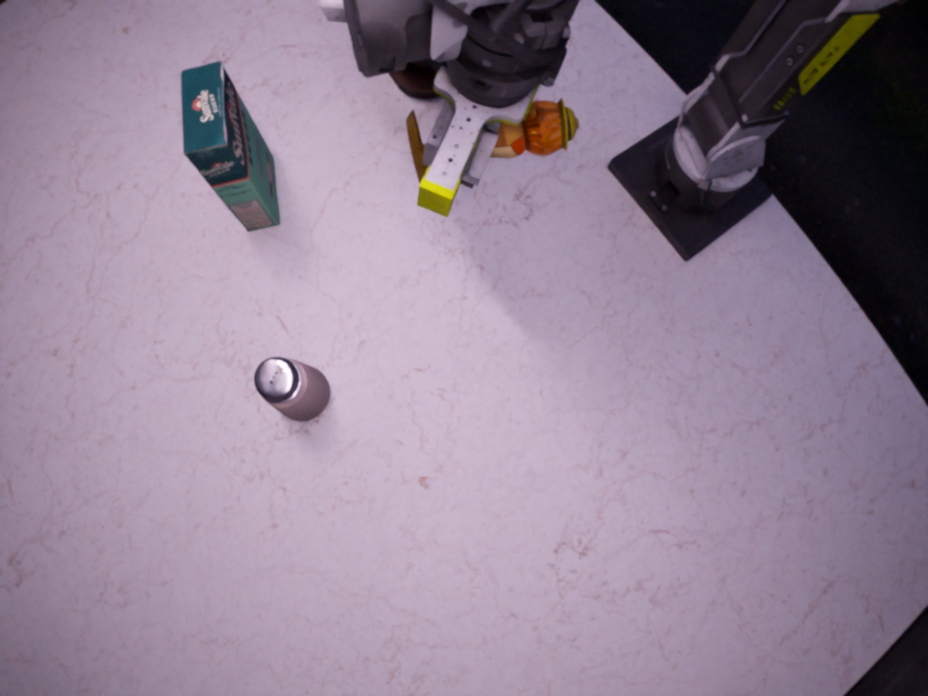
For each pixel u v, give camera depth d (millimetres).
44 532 554
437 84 352
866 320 631
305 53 674
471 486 582
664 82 682
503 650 551
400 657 546
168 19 683
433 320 614
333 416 591
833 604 566
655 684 547
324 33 681
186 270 616
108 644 534
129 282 611
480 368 605
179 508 567
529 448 591
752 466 594
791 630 560
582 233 638
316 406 559
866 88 1707
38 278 609
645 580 568
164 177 637
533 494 582
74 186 633
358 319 611
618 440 595
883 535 582
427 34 260
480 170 383
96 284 610
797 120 1664
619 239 638
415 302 617
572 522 578
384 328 610
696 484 589
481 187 645
